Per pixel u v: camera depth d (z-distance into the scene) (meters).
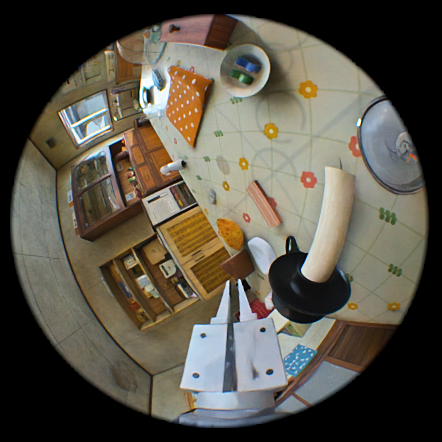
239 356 0.083
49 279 0.626
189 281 1.356
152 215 1.411
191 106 0.276
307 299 0.139
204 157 0.365
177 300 1.618
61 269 0.925
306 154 0.156
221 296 1.818
